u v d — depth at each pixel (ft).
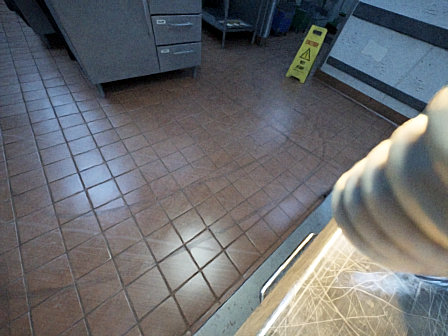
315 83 8.178
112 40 4.321
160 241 3.114
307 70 7.657
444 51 5.312
